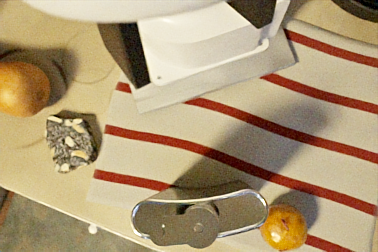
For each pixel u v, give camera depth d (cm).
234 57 32.6
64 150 33.0
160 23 26.3
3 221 124.2
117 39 6.5
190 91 33.0
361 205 31.0
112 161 33.7
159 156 33.4
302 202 31.6
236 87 33.7
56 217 122.5
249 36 28.2
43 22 36.7
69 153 33.0
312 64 33.2
